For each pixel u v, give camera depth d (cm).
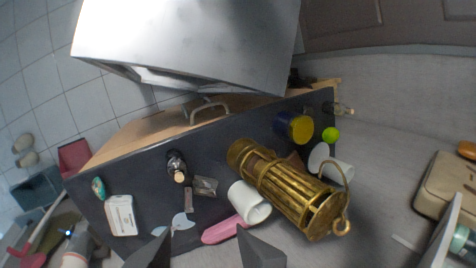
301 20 112.2
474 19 21.0
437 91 51.0
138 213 34.5
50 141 80.2
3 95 53.3
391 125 82.2
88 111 89.5
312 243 39.1
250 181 36.0
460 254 13.7
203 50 28.5
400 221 33.9
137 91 101.2
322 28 100.0
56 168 82.8
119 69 40.1
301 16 110.2
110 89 92.9
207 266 39.4
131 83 98.1
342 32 88.5
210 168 39.4
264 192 28.1
